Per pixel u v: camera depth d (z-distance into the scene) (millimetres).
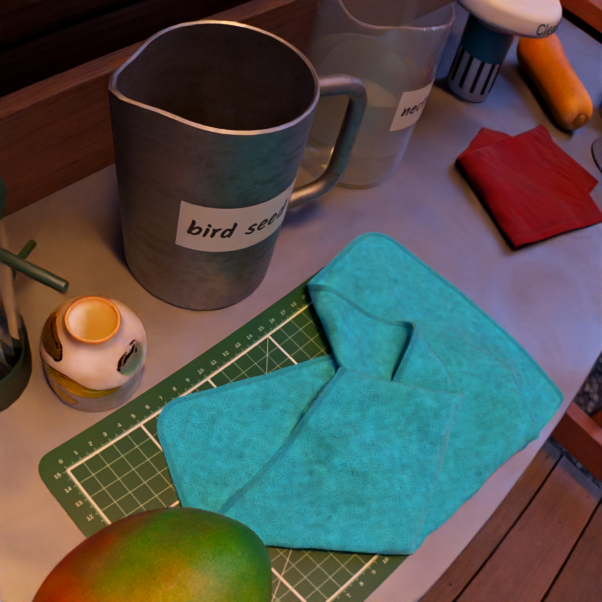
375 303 413
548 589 978
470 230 476
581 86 559
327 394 351
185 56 389
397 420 339
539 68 598
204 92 413
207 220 351
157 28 579
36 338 391
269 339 398
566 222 475
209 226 354
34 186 459
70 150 461
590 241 473
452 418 335
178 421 353
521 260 456
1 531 302
